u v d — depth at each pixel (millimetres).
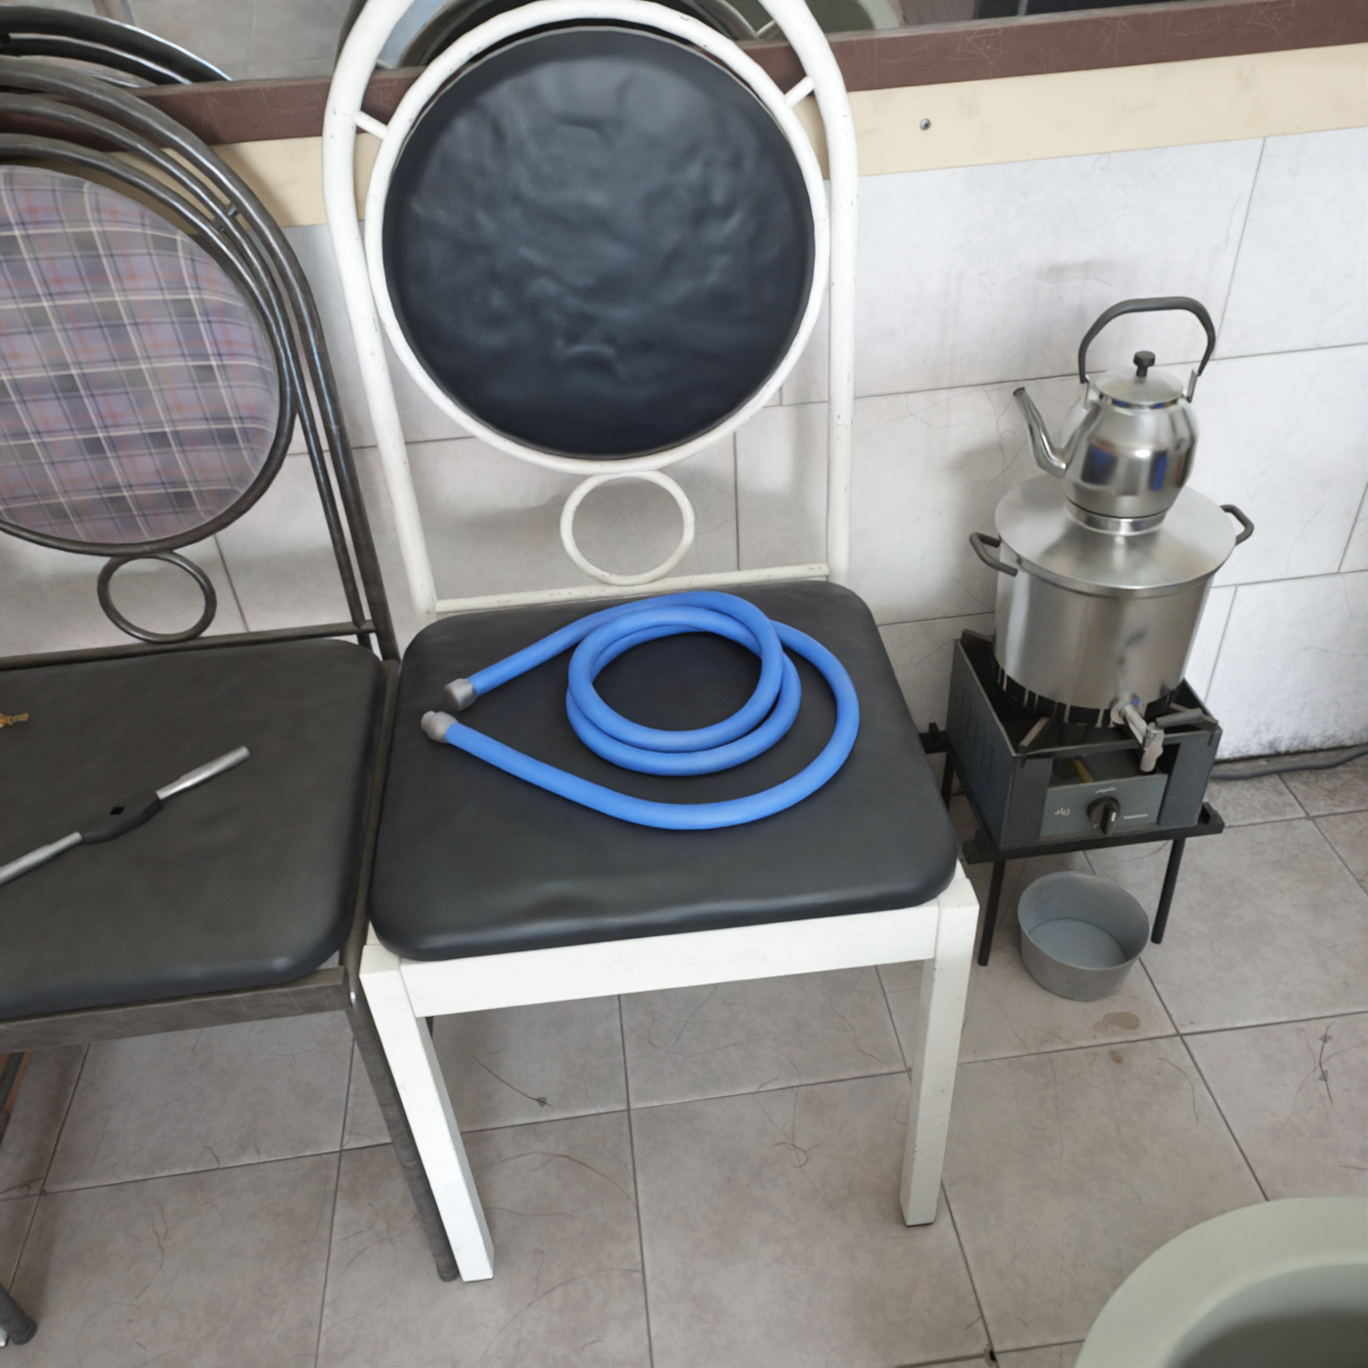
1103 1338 660
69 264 899
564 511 1108
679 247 948
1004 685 1232
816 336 1191
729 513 1303
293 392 1012
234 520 1072
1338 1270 694
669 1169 1214
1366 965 1366
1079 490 1093
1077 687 1161
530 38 865
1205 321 1026
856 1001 1359
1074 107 1029
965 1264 1128
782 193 934
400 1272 1148
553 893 849
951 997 939
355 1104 1290
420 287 952
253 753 993
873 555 1359
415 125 898
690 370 1017
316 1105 1292
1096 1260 1125
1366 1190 1165
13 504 1023
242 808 942
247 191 921
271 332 981
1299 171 1151
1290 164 1146
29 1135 1284
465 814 911
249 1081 1320
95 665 1107
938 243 1149
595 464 1083
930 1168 1091
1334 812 1550
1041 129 1037
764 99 927
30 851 917
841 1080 1284
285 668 1083
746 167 917
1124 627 1106
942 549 1365
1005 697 1397
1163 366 1259
